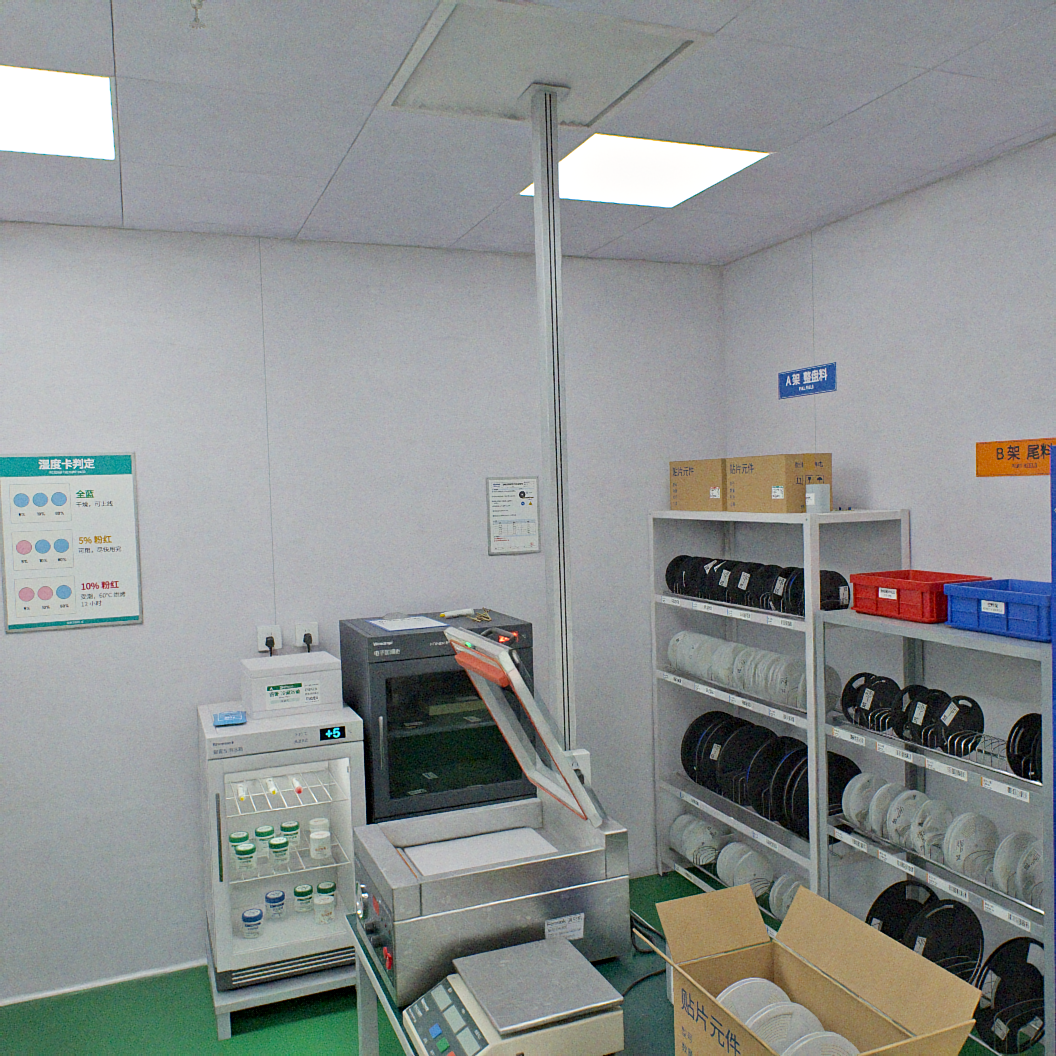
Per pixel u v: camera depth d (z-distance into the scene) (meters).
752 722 4.321
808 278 3.829
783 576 3.500
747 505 3.657
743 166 2.982
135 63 2.139
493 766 3.829
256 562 3.657
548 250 2.361
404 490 3.860
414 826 2.180
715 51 2.171
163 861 3.564
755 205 3.415
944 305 3.197
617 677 4.235
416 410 3.869
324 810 3.687
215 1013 3.092
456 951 1.873
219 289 3.581
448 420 3.920
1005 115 2.621
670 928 1.629
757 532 4.222
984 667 3.111
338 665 3.401
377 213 3.366
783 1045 1.495
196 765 3.598
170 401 3.529
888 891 3.157
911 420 3.356
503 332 3.996
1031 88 2.441
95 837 3.477
